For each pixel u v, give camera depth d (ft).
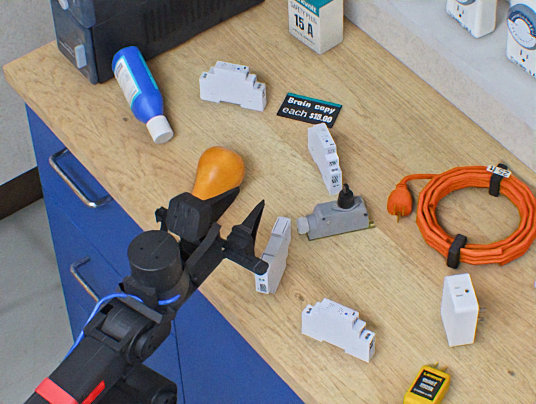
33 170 10.993
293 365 6.434
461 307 6.268
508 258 6.742
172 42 7.793
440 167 7.203
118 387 6.221
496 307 6.609
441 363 6.412
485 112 7.294
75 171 7.866
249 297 6.698
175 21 7.713
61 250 8.808
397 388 6.332
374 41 7.837
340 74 7.672
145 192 7.155
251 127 7.430
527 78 6.357
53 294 10.590
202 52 7.821
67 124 7.490
